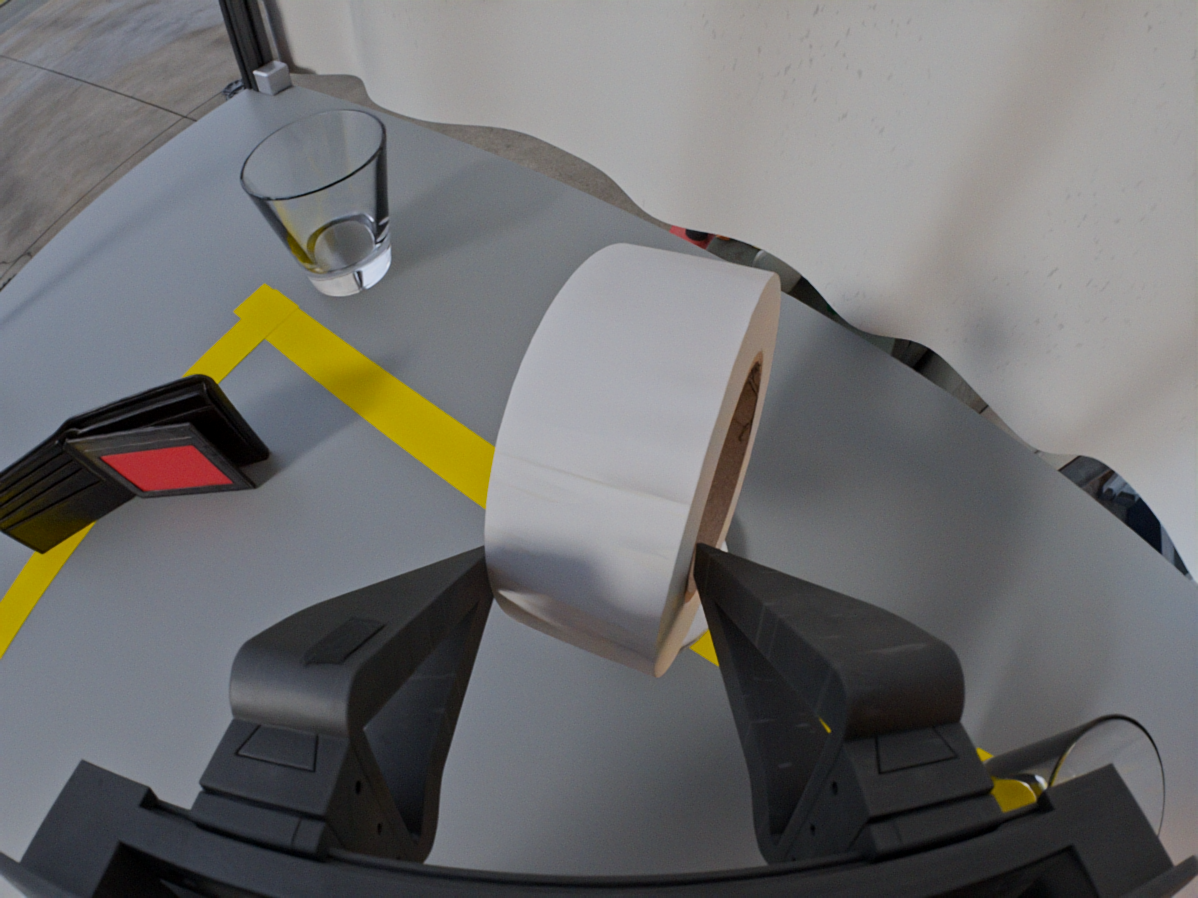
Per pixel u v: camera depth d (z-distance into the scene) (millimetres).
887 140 261
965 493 302
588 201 392
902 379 337
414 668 88
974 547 286
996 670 252
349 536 268
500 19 345
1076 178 210
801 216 342
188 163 411
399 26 359
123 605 235
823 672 73
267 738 63
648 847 211
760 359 154
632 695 243
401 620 86
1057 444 311
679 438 104
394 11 348
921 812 55
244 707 65
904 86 233
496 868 202
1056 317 261
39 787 176
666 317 114
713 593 127
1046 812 52
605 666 249
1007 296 285
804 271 369
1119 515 1283
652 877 54
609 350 113
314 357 315
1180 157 154
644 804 220
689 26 263
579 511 111
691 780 226
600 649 130
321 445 290
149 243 360
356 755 66
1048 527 295
